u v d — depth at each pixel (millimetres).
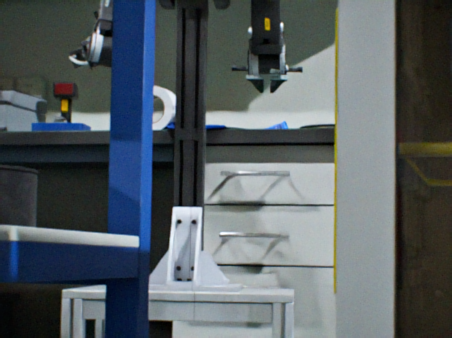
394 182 749
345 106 760
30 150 2768
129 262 1170
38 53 3530
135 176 1211
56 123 2802
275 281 2590
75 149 2742
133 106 1218
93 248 1055
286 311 2053
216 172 2643
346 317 748
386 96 754
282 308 2061
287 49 3351
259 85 2726
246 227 2615
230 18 3399
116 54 1228
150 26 1242
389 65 755
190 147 2265
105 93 3468
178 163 2264
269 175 2572
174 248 2236
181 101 2284
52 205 3501
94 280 1228
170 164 3238
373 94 756
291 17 3357
